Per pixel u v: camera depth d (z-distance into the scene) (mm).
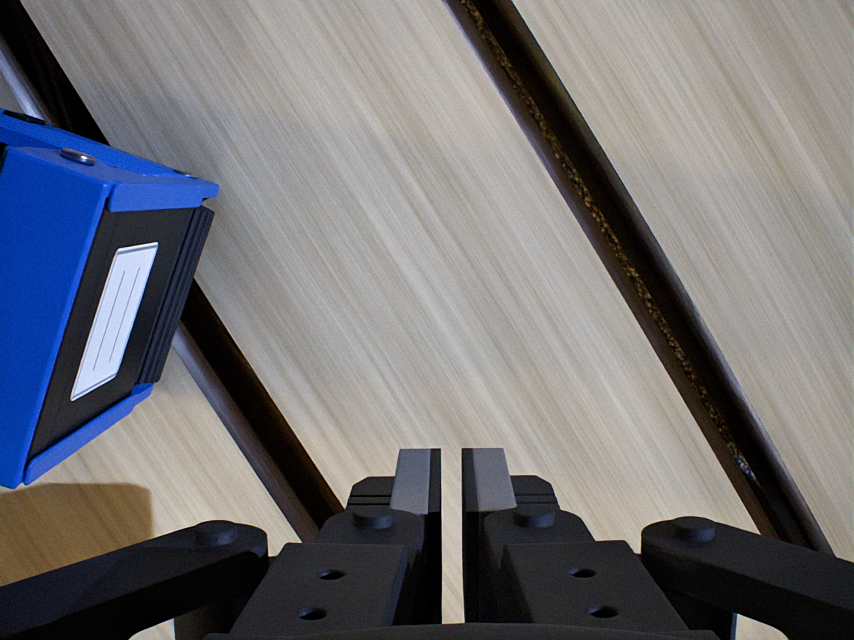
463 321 208
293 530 215
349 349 209
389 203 205
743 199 204
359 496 151
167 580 104
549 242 205
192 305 228
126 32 201
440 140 203
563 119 205
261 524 215
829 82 200
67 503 215
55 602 98
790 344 208
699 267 206
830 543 214
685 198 204
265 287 208
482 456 157
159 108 203
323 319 209
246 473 214
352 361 210
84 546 217
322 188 205
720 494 212
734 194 204
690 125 202
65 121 215
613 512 213
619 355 208
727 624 112
